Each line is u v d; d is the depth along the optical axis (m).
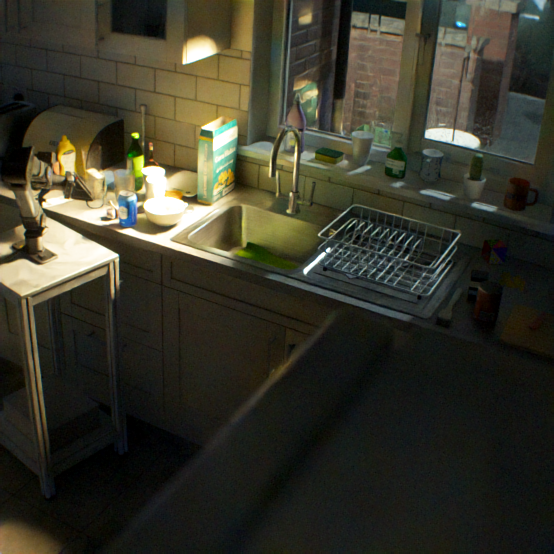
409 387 0.531
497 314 2.430
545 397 0.527
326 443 0.479
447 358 0.564
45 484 2.852
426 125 2.997
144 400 3.205
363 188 3.016
